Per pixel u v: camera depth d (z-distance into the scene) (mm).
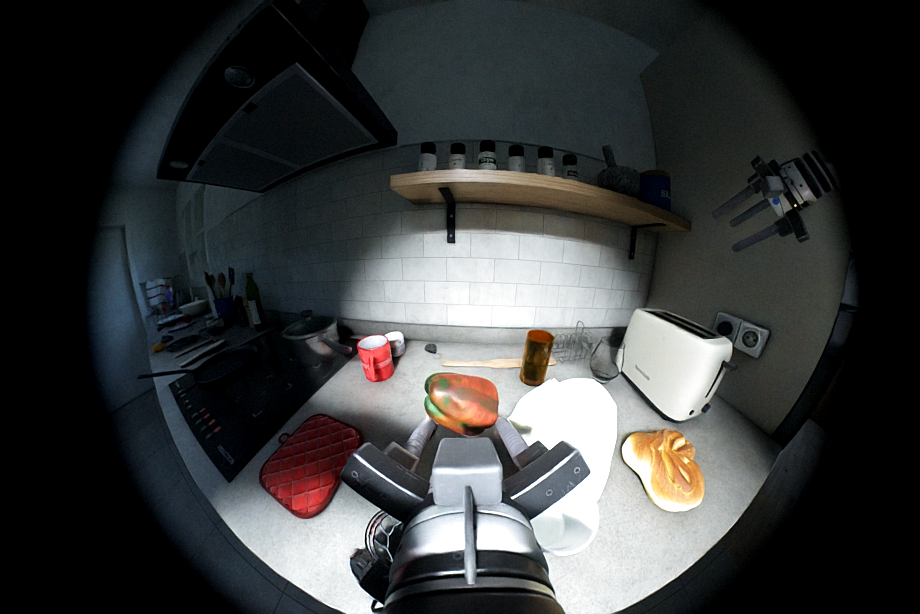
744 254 148
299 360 347
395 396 333
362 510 116
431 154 330
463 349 543
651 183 315
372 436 231
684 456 104
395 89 352
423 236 502
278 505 74
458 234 498
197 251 523
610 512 104
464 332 570
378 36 242
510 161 343
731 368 115
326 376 344
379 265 530
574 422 256
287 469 120
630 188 307
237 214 455
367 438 225
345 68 133
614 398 304
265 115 127
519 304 551
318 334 373
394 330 579
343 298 567
